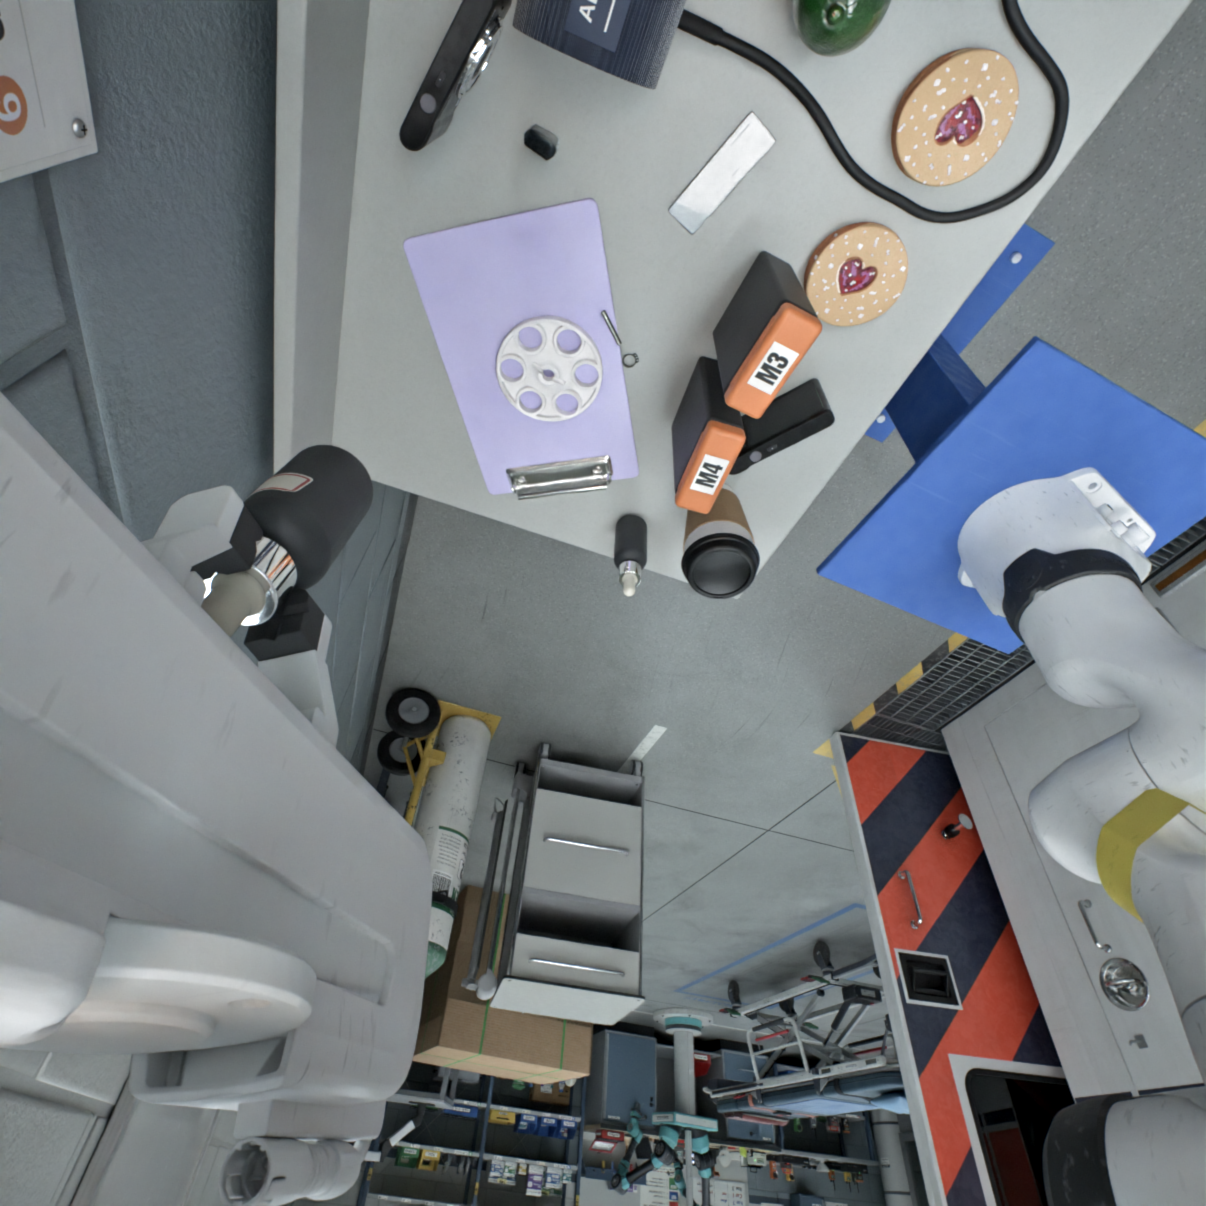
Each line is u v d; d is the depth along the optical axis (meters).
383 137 0.416
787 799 2.672
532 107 0.397
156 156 0.270
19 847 0.077
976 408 0.629
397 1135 4.475
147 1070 0.121
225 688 0.121
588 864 2.183
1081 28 0.344
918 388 0.921
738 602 1.875
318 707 0.175
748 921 3.750
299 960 0.104
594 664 2.142
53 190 0.224
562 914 2.196
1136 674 0.508
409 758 2.414
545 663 2.162
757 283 0.425
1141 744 0.489
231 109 0.313
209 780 0.111
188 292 0.329
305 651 0.179
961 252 0.433
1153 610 0.559
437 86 0.350
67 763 0.087
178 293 0.320
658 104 0.390
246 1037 0.119
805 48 0.364
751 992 4.869
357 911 0.154
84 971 0.069
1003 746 1.964
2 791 0.077
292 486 0.189
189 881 0.105
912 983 1.696
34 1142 0.441
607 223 0.442
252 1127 0.125
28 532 0.085
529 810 2.384
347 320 0.510
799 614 1.887
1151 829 0.448
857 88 0.375
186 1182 1.089
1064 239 1.129
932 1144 1.445
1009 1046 1.628
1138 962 1.434
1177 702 0.473
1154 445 0.636
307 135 0.343
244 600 0.160
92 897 0.083
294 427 0.477
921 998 1.672
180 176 0.291
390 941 0.168
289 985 0.100
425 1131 5.372
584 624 2.005
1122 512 0.687
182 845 0.105
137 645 0.101
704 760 2.508
